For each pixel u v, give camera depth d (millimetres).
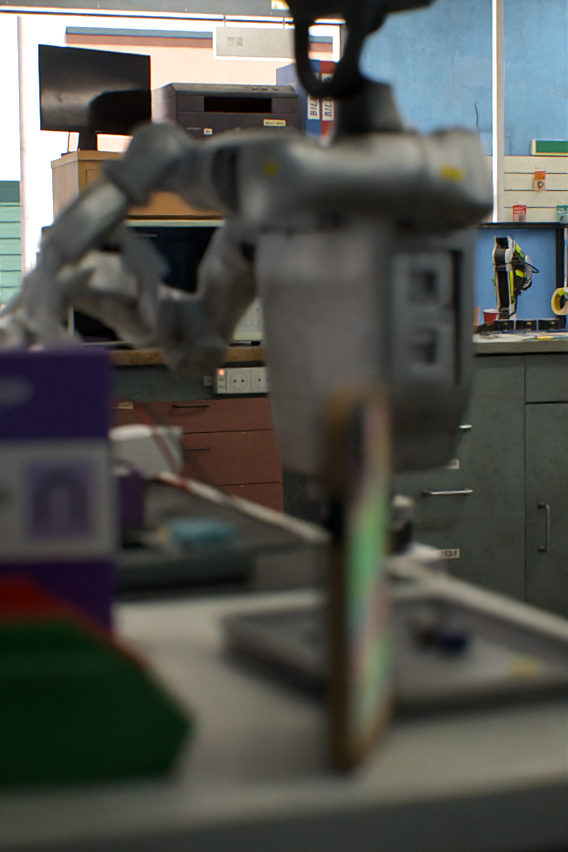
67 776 655
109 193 1400
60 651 735
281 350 1557
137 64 5711
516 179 10009
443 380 1499
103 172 1417
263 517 1360
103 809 631
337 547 654
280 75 5900
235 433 5587
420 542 4154
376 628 704
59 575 876
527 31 9985
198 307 1757
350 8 1483
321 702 787
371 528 692
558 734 727
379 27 1538
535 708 771
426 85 9800
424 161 1361
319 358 1508
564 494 4274
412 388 1481
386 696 728
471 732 732
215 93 5580
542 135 10066
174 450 1693
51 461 870
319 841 636
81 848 605
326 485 652
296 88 5762
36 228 11004
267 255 1557
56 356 867
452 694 749
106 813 626
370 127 1519
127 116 5693
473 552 4203
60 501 873
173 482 1613
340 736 660
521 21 9968
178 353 1744
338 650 657
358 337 1473
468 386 1519
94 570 878
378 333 1465
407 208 1364
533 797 664
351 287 1469
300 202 1284
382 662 718
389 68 9717
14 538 871
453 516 4178
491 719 753
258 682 828
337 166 1292
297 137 1291
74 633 736
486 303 7981
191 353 1746
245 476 5609
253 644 857
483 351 4152
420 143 1366
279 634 925
